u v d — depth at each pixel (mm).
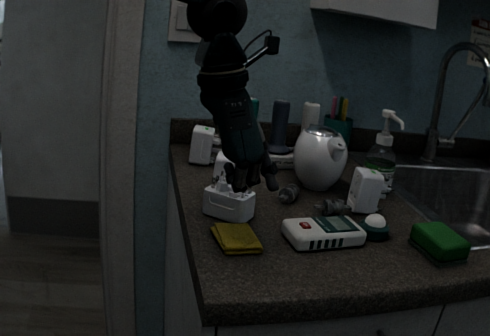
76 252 2311
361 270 637
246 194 746
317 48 1119
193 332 640
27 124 2168
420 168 1153
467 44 1005
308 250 674
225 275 593
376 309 596
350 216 813
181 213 793
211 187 758
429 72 1207
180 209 811
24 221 2342
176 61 1059
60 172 2284
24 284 1955
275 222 760
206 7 529
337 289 585
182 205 783
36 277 2030
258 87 1124
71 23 2035
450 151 1291
